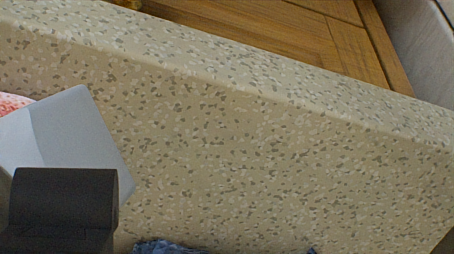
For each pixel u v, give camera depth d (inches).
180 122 13.44
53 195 4.96
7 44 12.00
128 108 13.12
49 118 8.49
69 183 5.03
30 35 11.92
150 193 14.62
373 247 16.36
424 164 14.69
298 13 19.99
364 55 19.68
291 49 18.69
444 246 18.17
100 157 9.51
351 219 15.64
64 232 4.80
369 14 22.02
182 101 13.12
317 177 14.69
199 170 14.30
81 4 12.90
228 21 18.51
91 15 12.76
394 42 23.37
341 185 14.90
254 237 15.77
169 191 14.62
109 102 13.00
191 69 12.76
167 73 12.67
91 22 12.59
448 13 20.74
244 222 15.42
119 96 12.93
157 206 14.89
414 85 21.55
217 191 14.73
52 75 12.50
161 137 13.65
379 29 21.46
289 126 13.71
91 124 9.70
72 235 4.75
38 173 5.10
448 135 14.80
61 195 4.97
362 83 14.95
